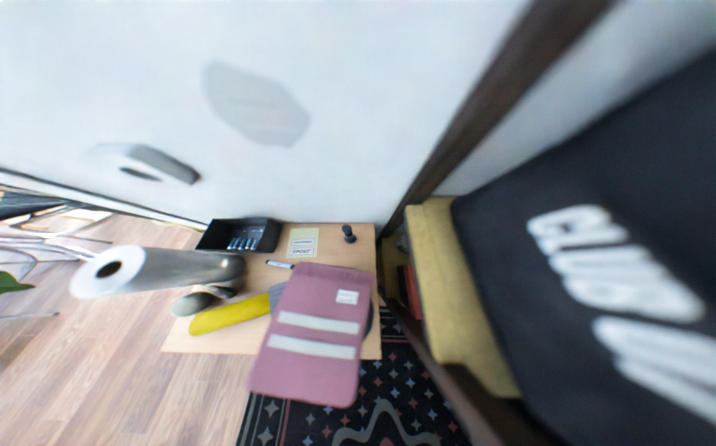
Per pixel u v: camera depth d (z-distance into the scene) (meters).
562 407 0.114
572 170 0.116
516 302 0.151
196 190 0.311
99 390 0.734
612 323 0.090
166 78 0.123
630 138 0.091
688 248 0.074
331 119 0.156
